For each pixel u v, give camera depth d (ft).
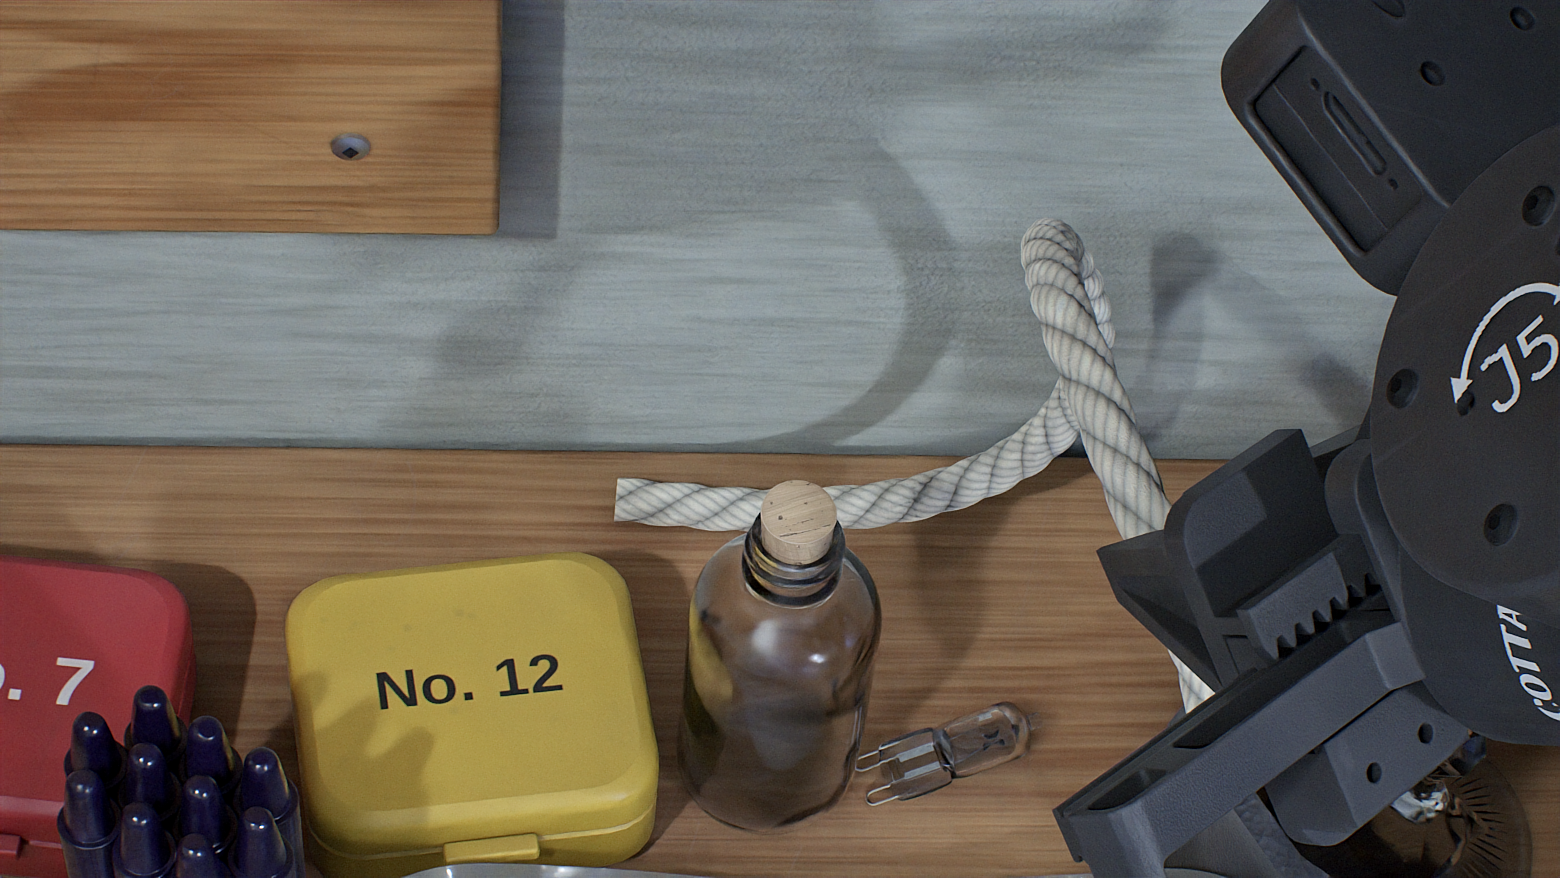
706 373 2.693
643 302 2.618
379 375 2.681
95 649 2.478
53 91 2.289
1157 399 2.740
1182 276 2.613
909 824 2.573
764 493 2.684
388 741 2.453
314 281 2.583
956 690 2.641
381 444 2.755
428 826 2.428
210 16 2.236
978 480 2.605
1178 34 2.391
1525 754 2.643
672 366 2.684
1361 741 1.761
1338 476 1.726
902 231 2.559
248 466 2.710
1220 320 2.659
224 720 2.581
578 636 2.513
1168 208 2.546
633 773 2.455
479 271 2.580
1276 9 1.624
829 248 2.572
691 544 2.698
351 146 2.338
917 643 2.662
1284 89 1.646
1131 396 2.736
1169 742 1.716
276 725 2.582
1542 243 1.417
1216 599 1.770
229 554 2.663
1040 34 2.387
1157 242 2.579
